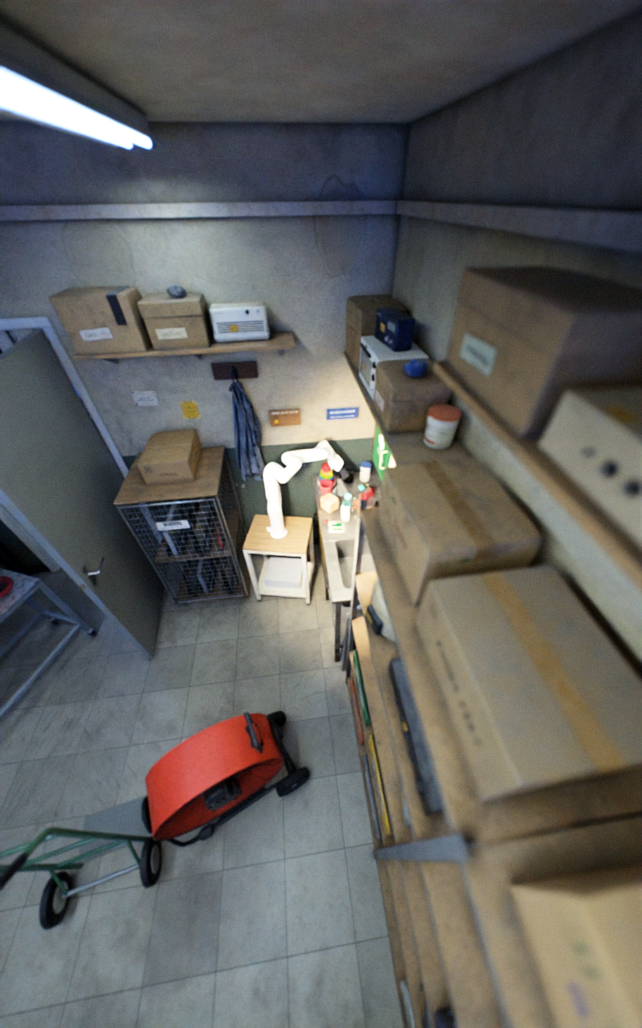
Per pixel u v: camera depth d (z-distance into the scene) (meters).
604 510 0.467
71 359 1.995
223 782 1.498
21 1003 1.498
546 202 0.814
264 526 2.628
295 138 1.502
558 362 0.508
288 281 1.866
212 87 0.970
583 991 0.404
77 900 1.715
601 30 0.647
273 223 1.690
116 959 1.582
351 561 2.398
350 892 1.727
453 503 0.901
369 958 1.578
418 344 1.660
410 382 1.279
